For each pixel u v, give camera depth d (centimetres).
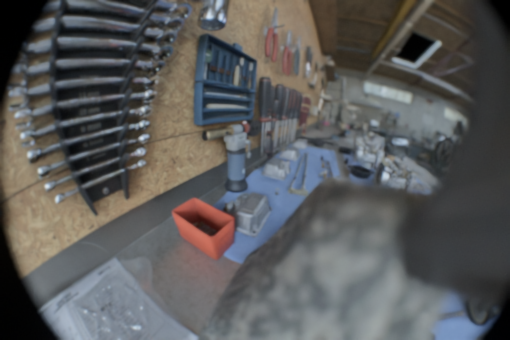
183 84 17.5
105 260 10.3
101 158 9.5
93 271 8.0
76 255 6.4
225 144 30.4
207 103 22.6
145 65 10.3
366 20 236.6
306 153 65.4
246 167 44.7
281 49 43.6
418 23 159.2
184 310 9.5
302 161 53.4
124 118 10.0
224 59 22.6
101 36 5.4
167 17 9.3
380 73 480.7
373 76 517.4
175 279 12.6
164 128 16.8
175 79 16.1
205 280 13.5
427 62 260.1
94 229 8.9
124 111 9.5
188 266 14.7
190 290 11.9
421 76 343.2
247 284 7.7
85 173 7.5
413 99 469.0
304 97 76.7
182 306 9.9
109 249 11.2
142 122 12.2
